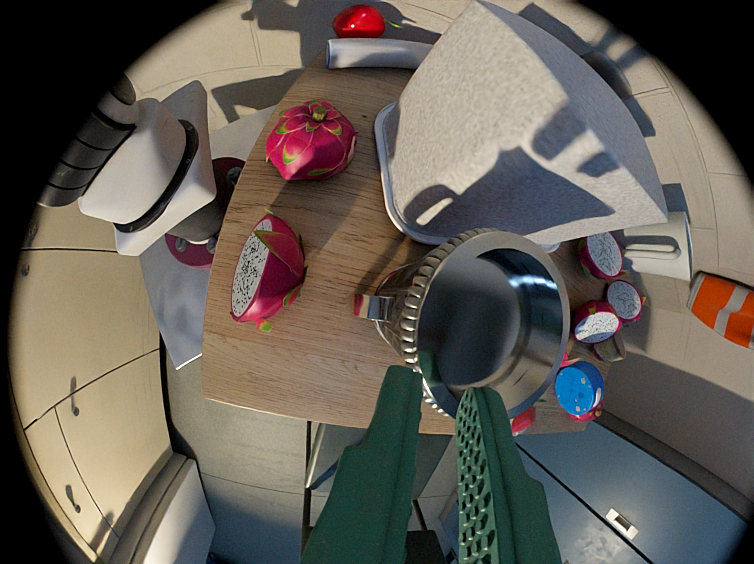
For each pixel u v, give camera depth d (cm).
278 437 100.6
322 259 21.6
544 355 11.7
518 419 26.9
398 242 23.1
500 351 11.7
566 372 33.0
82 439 18.0
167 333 26.4
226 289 19.4
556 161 7.3
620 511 43.7
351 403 26.5
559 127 5.3
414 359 9.3
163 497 54.8
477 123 8.6
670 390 57.4
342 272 22.5
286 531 118.1
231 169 19.1
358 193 20.5
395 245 23.1
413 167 15.7
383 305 13.6
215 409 88.0
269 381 23.2
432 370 9.0
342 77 14.6
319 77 13.8
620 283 32.5
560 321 10.2
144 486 46.4
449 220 17.8
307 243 20.7
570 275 31.2
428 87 9.6
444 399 9.4
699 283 25.6
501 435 5.2
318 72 13.4
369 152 19.3
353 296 15.0
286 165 15.2
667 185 15.7
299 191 18.8
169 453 71.7
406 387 6.0
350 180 19.9
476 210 15.3
